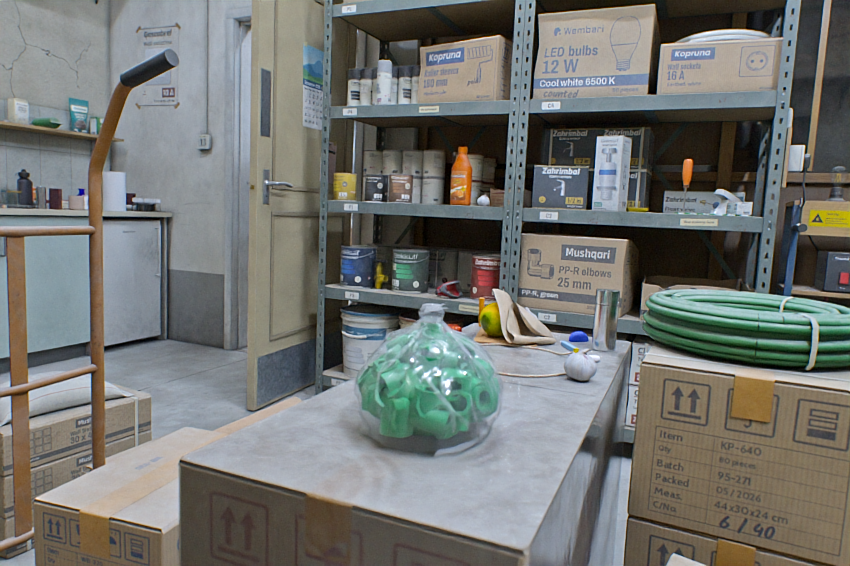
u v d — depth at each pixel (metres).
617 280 2.287
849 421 0.786
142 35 3.947
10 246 1.041
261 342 2.724
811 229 2.214
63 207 3.530
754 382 0.830
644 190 2.439
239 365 3.497
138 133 4.037
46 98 3.723
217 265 3.848
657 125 2.787
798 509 0.819
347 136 3.290
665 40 2.743
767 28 2.475
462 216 2.516
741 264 2.692
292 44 2.756
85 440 1.692
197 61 3.777
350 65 3.257
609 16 2.255
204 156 3.817
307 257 3.019
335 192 2.792
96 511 0.775
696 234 2.758
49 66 3.723
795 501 0.820
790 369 0.884
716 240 2.700
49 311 3.278
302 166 2.912
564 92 2.339
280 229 2.788
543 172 2.404
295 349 2.984
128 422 1.804
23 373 1.081
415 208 2.601
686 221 2.164
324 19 2.985
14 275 1.051
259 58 2.548
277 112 2.694
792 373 0.856
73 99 3.777
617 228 2.898
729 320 0.892
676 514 0.890
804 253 2.590
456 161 2.614
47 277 3.252
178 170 3.917
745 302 1.115
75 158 3.916
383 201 2.806
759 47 2.057
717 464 0.861
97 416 1.243
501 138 3.096
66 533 0.788
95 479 0.863
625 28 2.243
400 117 2.860
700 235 2.640
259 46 2.542
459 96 2.538
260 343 2.718
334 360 3.358
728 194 2.307
